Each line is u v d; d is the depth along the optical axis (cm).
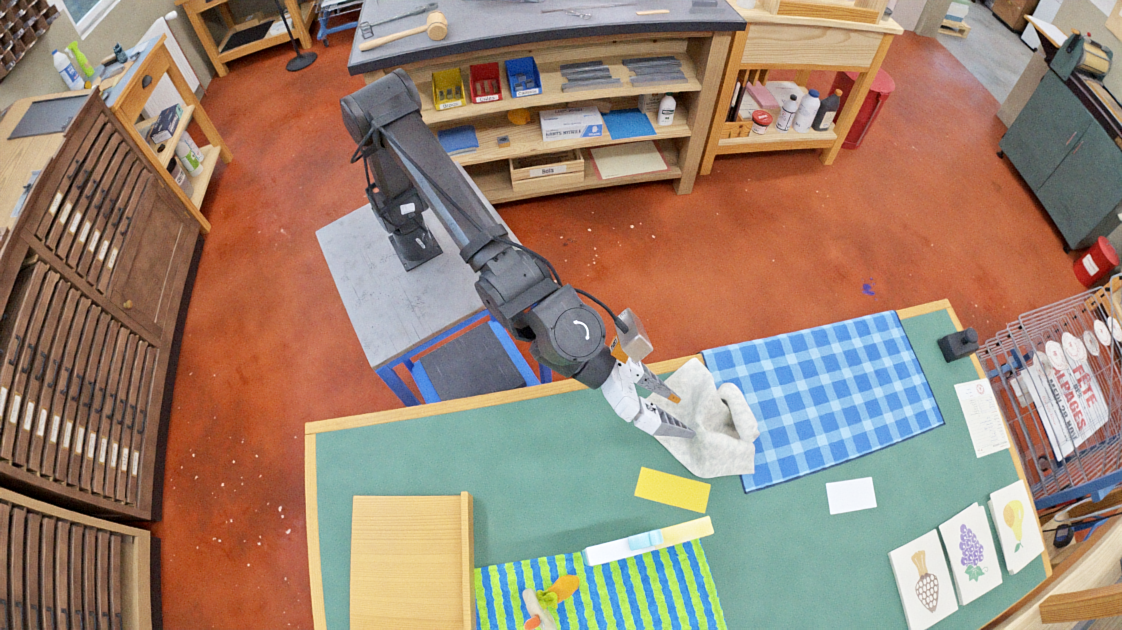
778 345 79.8
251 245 211.3
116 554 115.7
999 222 210.2
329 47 300.8
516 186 198.2
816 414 73.7
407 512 67.7
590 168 206.6
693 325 183.8
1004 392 162.7
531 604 54.8
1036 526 58.7
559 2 141.2
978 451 68.1
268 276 201.7
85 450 115.4
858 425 72.3
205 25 262.7
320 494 69.8
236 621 131.9
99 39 170.9
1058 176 191.4
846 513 65.7
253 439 165.1
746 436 68.2
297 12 276.1
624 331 53.0
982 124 255.8
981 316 181.5
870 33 156.3
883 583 59.7
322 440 74.1
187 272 192.8
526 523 67.7
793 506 67.0
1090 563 53.4
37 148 106.1
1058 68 165.5
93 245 131.1
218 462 160.3
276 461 161.1
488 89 161.0
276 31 286.3
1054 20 179.8
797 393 75.7
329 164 235.4
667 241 203.3
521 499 69.5
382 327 83.2
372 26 139.2
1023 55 331.1
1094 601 39.6
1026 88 227.7
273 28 285.7
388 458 72.7
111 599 106.5
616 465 71.5
